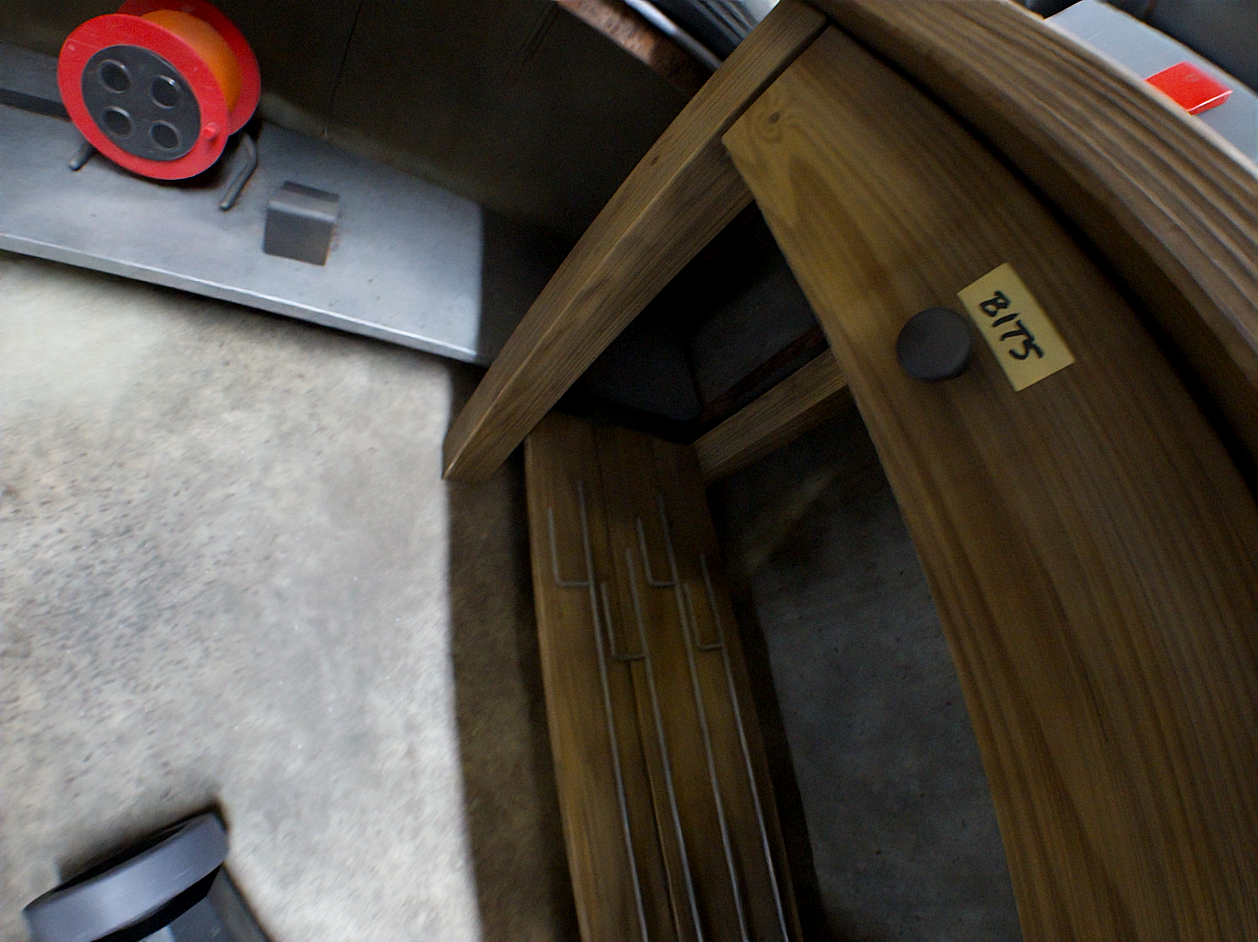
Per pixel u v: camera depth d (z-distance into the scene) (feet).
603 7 1.169
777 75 1.024
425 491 2.636
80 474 1.482
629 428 4.053
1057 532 0.499
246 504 1.959
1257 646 0.312
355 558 2.217
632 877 1.717
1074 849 0.400
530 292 3.120
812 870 2.507
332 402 2.472
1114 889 0.353
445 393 3.016
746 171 1.045
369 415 2.597
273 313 2.419
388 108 2.462
